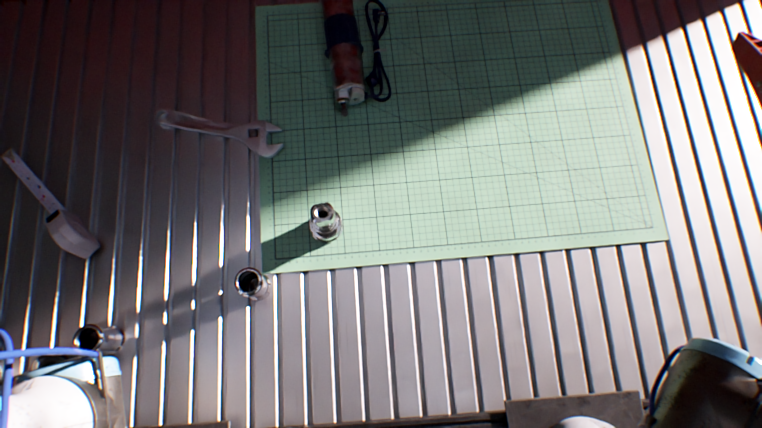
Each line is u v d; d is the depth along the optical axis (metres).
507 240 0.710
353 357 0.665
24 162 0.738
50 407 0.392
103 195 0.719
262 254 0.697
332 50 0.735
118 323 0.670
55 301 0.676
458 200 0.725
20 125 0.746
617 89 0.781
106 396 0.454
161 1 0.824
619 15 0.822
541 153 0.748
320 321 0.677
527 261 0.706
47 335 0.664
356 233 0.709
